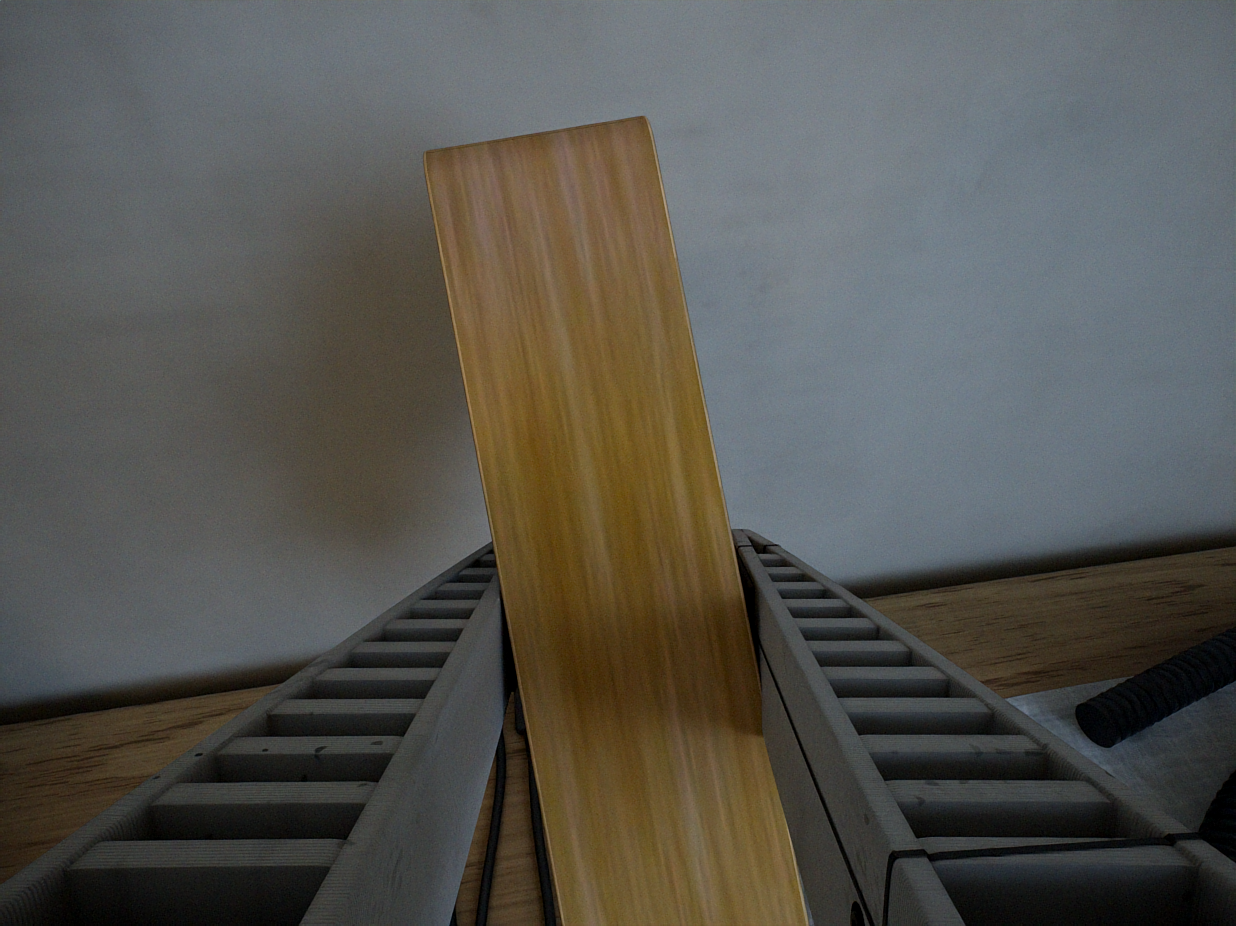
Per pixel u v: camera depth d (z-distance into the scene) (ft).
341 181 0.733
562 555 0.440
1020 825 0.253
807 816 0.328
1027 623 1.124
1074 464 1.125
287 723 0.310
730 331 0.899
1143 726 0.966
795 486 1.080
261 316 0.811
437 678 0.336
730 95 0.728
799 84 0.730
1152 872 0.223
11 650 1.088
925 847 0.229
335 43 0.659
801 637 0.380
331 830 0.253
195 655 1.146
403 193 0.747
